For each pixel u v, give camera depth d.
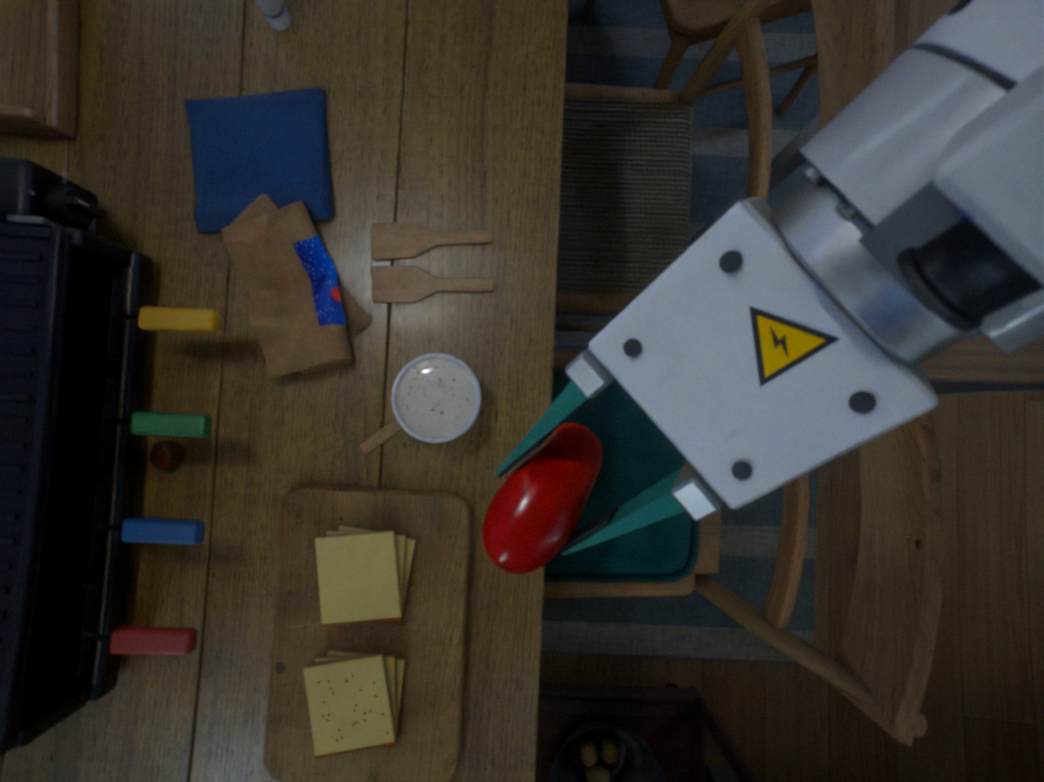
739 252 0.141
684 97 0.848
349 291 0.543
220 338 0.540
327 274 0.534
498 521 0.216
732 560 1.269
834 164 0.118
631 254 0.849
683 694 1.122
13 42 0.547
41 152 0.548
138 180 0.547
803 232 0.129
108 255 0.481
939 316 0.079
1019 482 1.284
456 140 0.551
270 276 0.528
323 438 0.536
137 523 0.460
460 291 0.541
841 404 0.141
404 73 0.558
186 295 0.542
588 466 0.228
